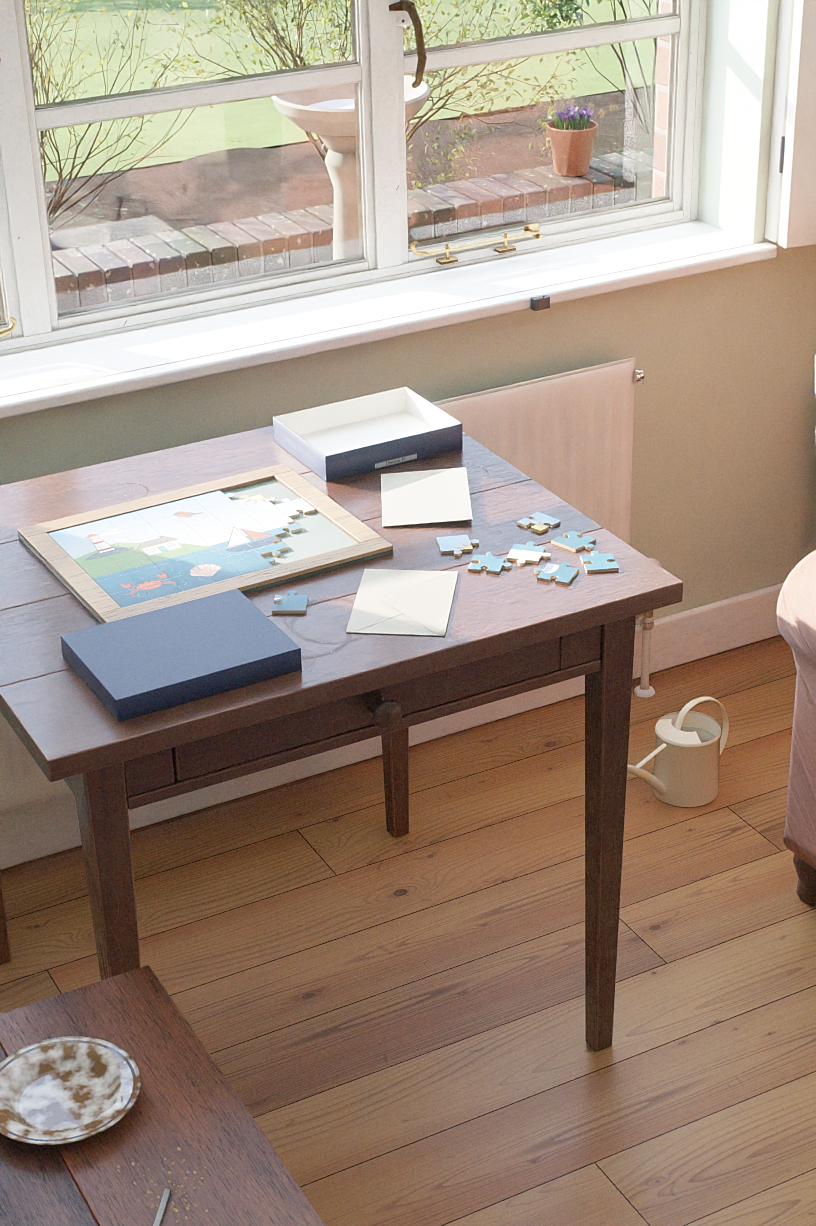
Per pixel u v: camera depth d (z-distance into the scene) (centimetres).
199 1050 211.3
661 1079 270.7
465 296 318.8
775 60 325.4
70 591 243.4
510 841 320.7
